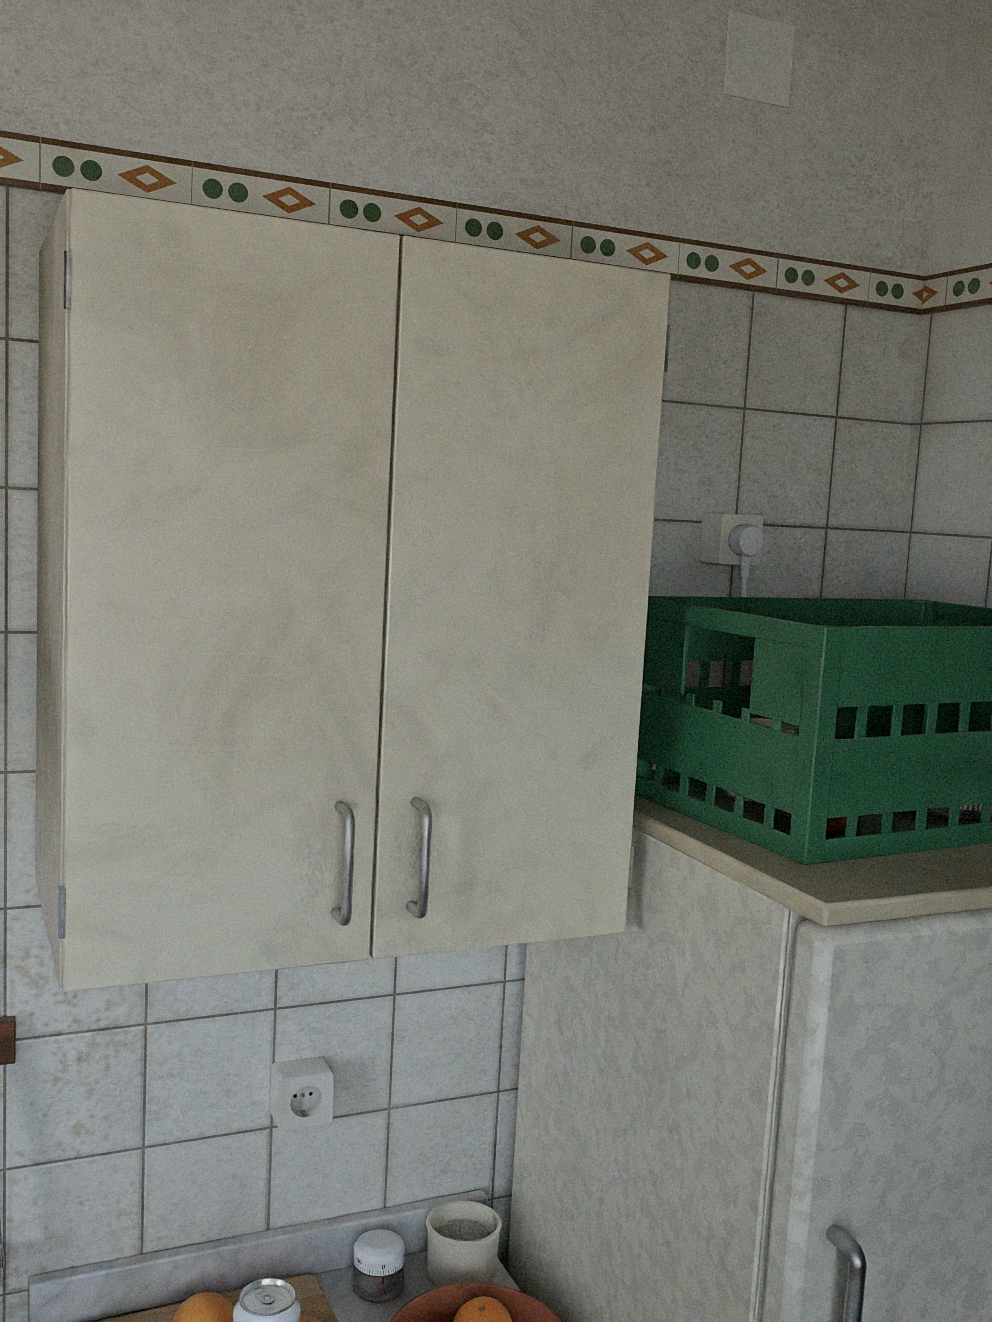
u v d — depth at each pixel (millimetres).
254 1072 1477
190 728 1060
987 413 1608
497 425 1135
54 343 1087
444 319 1100
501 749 1183
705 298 1576
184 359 1016
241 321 1030
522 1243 1562
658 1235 1264
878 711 1559
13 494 1281
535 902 1221
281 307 1042
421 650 1136
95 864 1044
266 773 1093
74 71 1249
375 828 1151
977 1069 1121
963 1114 1122
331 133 1360
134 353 1000
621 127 1497
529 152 1455
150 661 1039
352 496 1089
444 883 1178
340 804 1114
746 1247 1125
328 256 1051
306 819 1114
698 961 1195
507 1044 1612
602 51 1474
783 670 1157
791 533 1680
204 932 1090
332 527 1086
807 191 1615
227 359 1030
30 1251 1398
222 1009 1450
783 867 1125
